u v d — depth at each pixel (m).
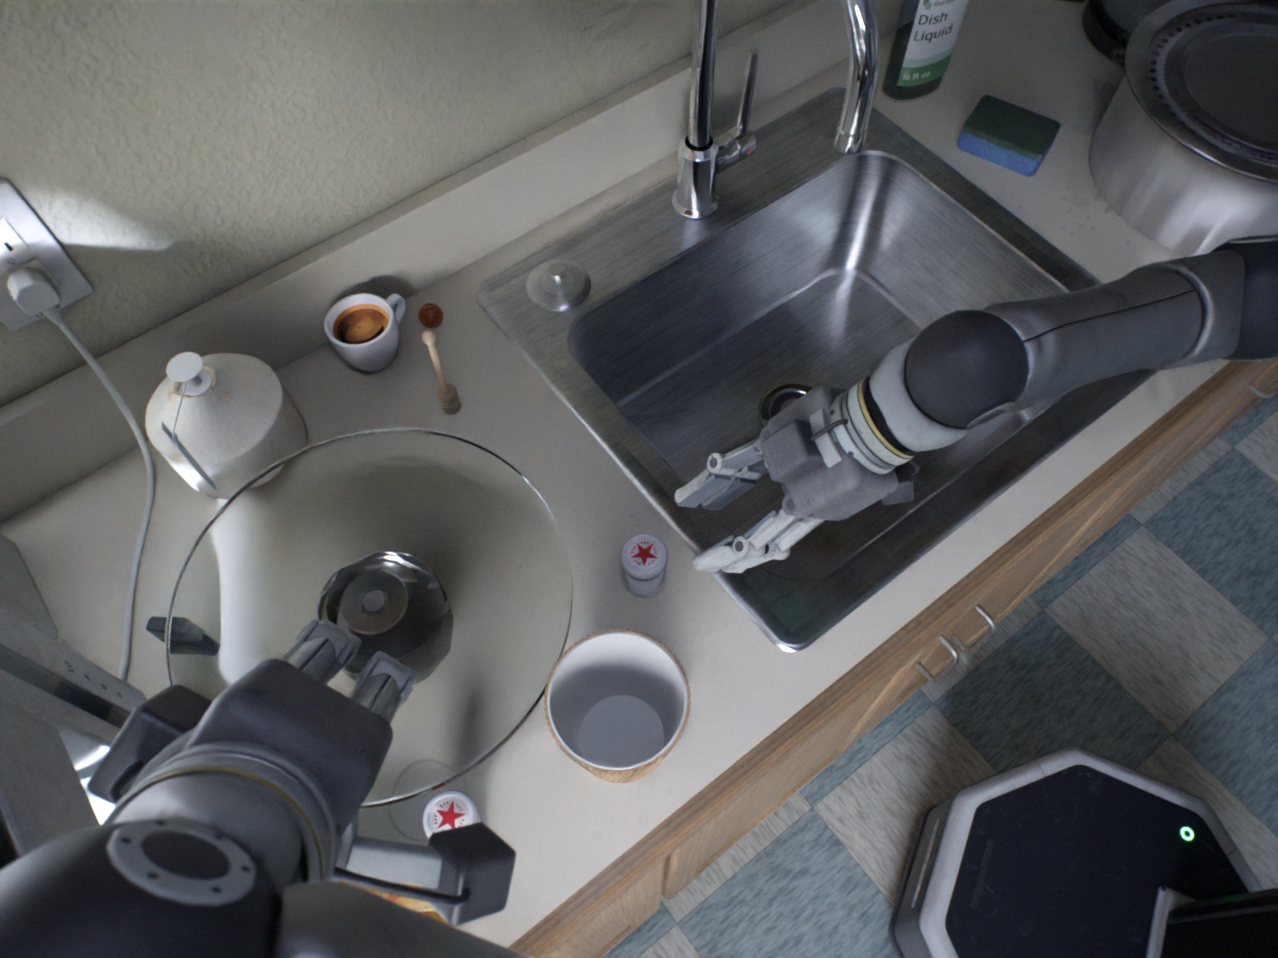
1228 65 0.936
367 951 0.193
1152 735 1.640
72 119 0.635
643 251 0.966
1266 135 0.887
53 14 0.583
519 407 0.876
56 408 0.771
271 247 0.814
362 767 0.282
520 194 0.933
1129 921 1.261
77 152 0.653
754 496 1.024
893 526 0.813
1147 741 1.635
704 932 1.493
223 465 0.748
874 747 1.632
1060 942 1.250
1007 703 1.668
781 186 1.010
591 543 0.809
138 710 0.285
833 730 1.134
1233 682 1.685
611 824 0.698
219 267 0.795
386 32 0.735
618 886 0.680
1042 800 1.337
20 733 0.471
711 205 0.984
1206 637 1.726
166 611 0.780
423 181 0.868
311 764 0.277
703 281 1.023
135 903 0.174
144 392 0.817
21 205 0.650
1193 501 1.862
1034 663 1.703
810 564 0.985
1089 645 1.719
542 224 0.988
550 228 0.985
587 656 0.666
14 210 0.649
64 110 0.628
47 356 0.754
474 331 0.920
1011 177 1.019
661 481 0.835
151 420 0.751
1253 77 0.927
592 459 0.849
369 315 0.874
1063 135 1.050
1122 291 0.619
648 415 1.076
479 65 0.814
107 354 0.783
